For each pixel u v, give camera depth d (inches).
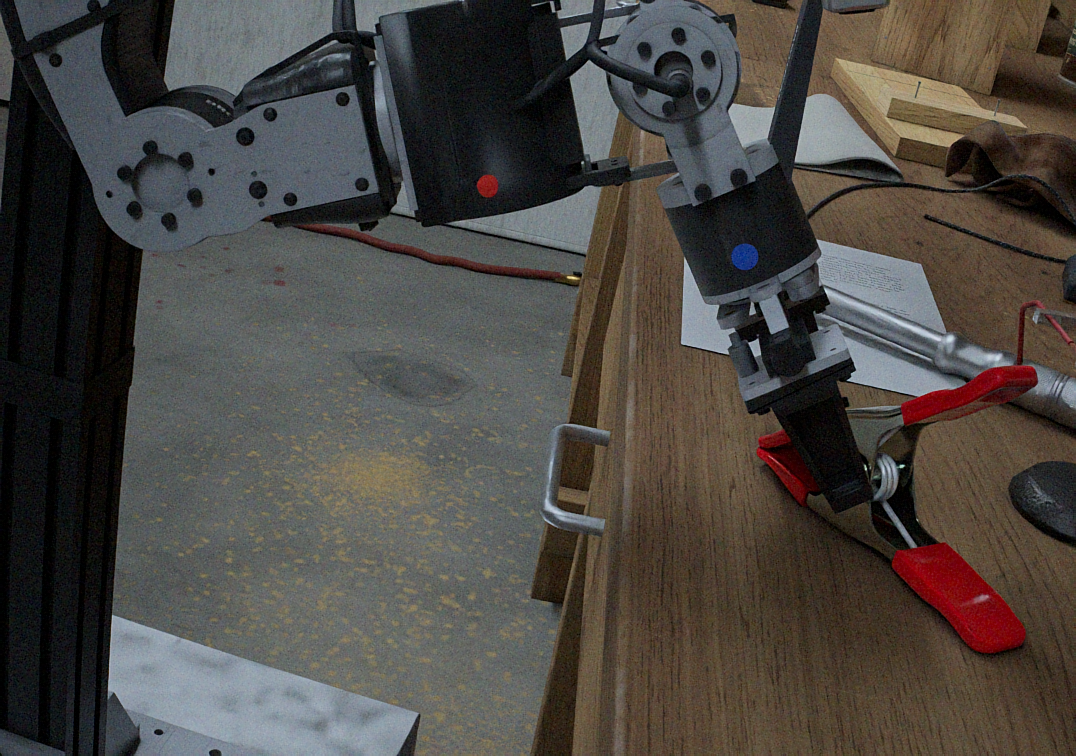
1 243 30.74
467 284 126.27
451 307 121.12
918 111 55.51
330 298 116.43
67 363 31.97
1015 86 72.49
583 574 52.32
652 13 24.49
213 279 113.71
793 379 24.13
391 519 90.26
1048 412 34.40
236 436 93.80
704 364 32.48
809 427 25.37
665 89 23.20
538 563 85.95
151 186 23.73
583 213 138.11
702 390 31.24
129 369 33.88
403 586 84.26
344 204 24.16
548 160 25.09
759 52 63.85
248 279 115.45
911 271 41.94
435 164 24.68
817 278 26.66
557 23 24.86
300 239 125.41
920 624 25.02
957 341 35.05
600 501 36.12
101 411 32.99
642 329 33.32
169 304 107.79
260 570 81.62
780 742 21.07
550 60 24.90
